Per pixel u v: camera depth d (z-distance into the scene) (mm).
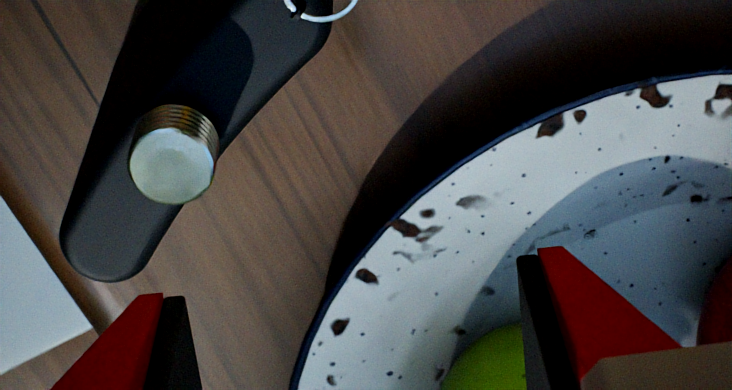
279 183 451
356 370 467
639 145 427
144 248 347
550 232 452
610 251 464
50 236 461
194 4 342
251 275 468
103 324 481
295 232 460
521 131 418
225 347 483
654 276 469
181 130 314
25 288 844
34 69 429
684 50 430
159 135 315
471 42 427
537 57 430
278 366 488
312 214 457
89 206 341
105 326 482
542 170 430
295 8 312
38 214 456
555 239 457
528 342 129
